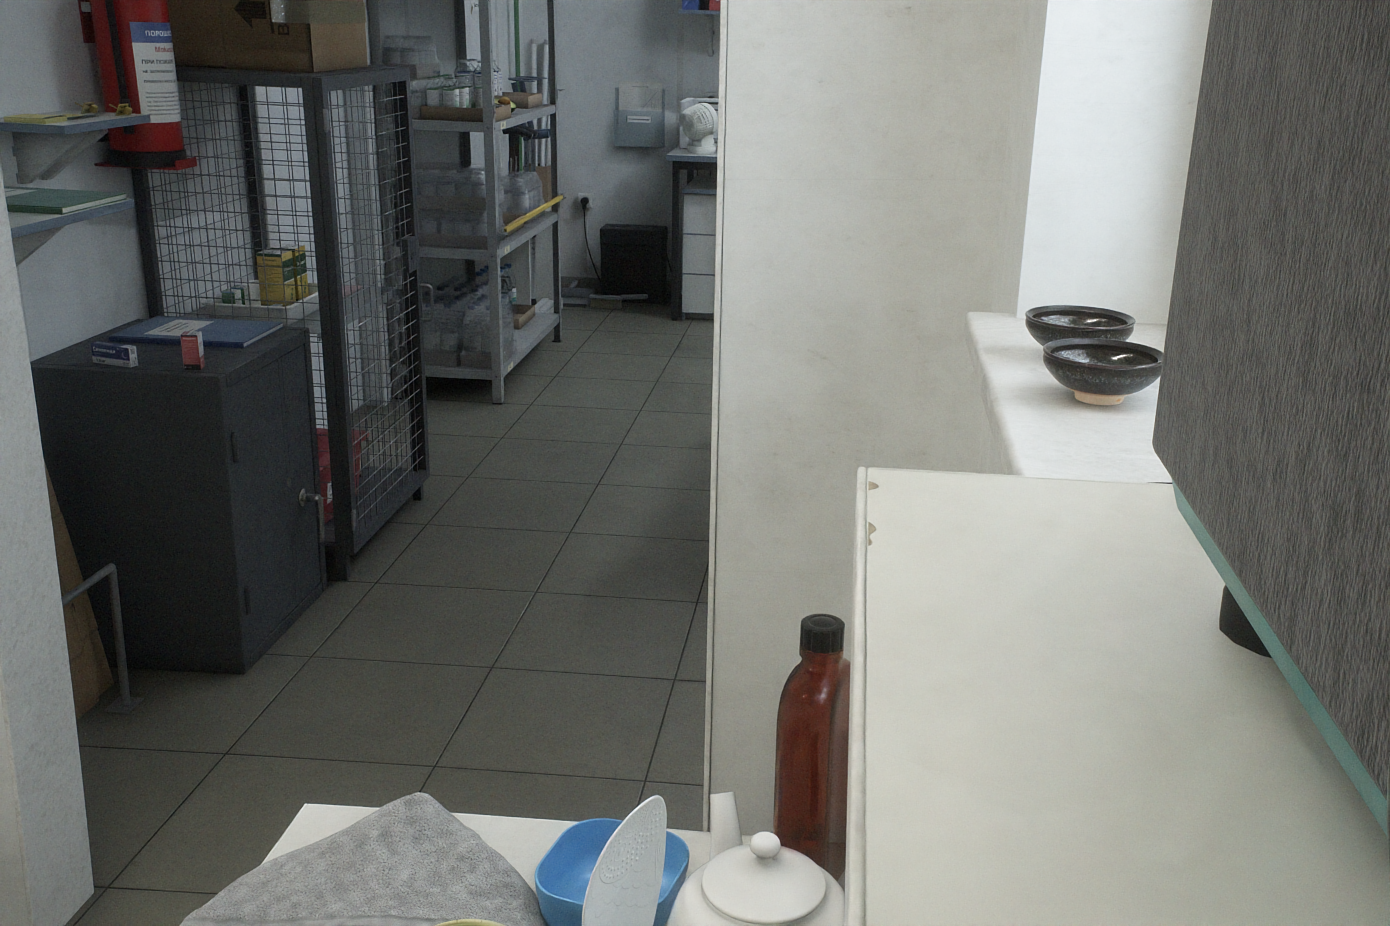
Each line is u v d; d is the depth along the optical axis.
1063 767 0.185
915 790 0.179
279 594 3.070
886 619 0.228
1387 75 0.135
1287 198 0.163
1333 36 0.151
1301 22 0.162
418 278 3.738
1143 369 1.054
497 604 3.268
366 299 3.591
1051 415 1.058
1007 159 1.571
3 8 2.685
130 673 2.919
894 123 1.601
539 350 5.664
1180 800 0.179
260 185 3.723
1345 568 0.138
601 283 6.605
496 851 0.991
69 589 2.768
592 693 2.858
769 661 1.826
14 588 1.960
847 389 1.703
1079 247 1.366
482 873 0.967
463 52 5.518
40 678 2.036
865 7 1.567
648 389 5.127
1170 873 0.164
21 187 2.567
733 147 1.629
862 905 0.156
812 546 1.771
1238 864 0.166
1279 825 0.174
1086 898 0.159
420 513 3.836
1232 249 0.184
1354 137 0.143
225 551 2.832
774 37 1.587
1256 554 0.167
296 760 2.597
